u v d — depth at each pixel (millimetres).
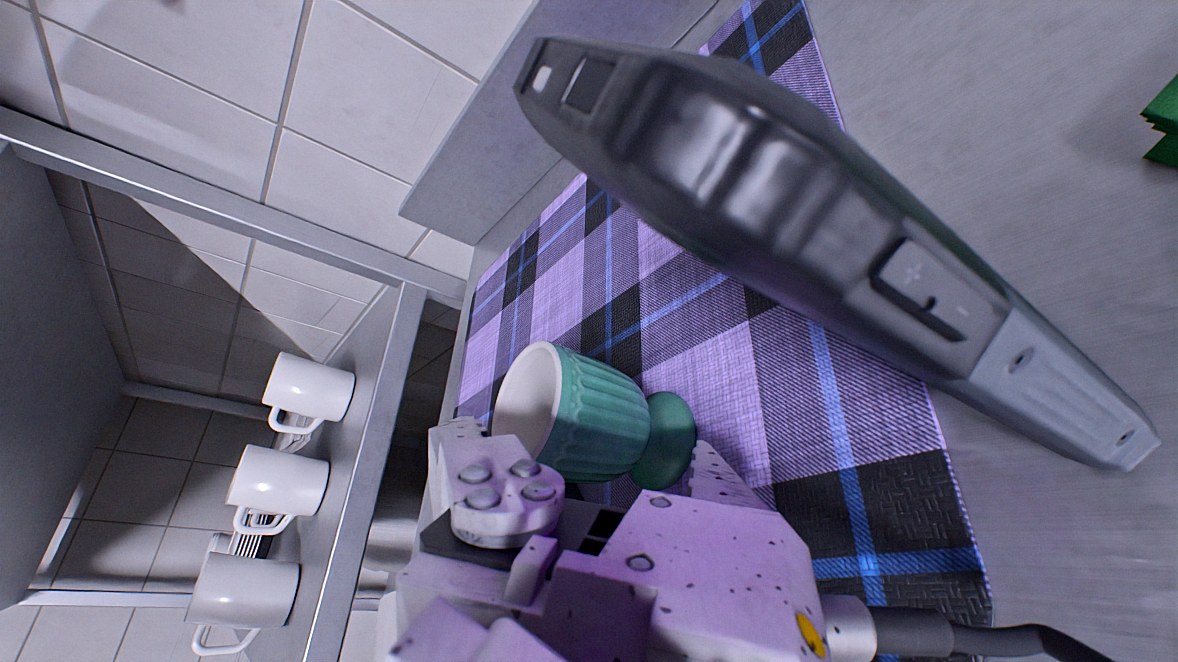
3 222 452
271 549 778
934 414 136
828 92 201
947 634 91
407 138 435
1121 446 91
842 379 160
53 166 443
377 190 500
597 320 289
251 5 337
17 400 620
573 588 77
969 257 53
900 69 180
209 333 880
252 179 498
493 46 352
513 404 200
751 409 184
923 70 172
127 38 365
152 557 1167
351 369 689
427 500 423
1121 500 105
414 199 474
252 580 513
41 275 561
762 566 81
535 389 203
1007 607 114
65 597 1001
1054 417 75
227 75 389
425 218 500
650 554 83
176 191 476
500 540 88
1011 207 138
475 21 336
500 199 466
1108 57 130
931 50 172
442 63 367
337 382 612
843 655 89
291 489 553
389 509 1141
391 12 335
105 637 1088
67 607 1069
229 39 361
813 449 160
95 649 1075
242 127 437
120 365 1084
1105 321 115
